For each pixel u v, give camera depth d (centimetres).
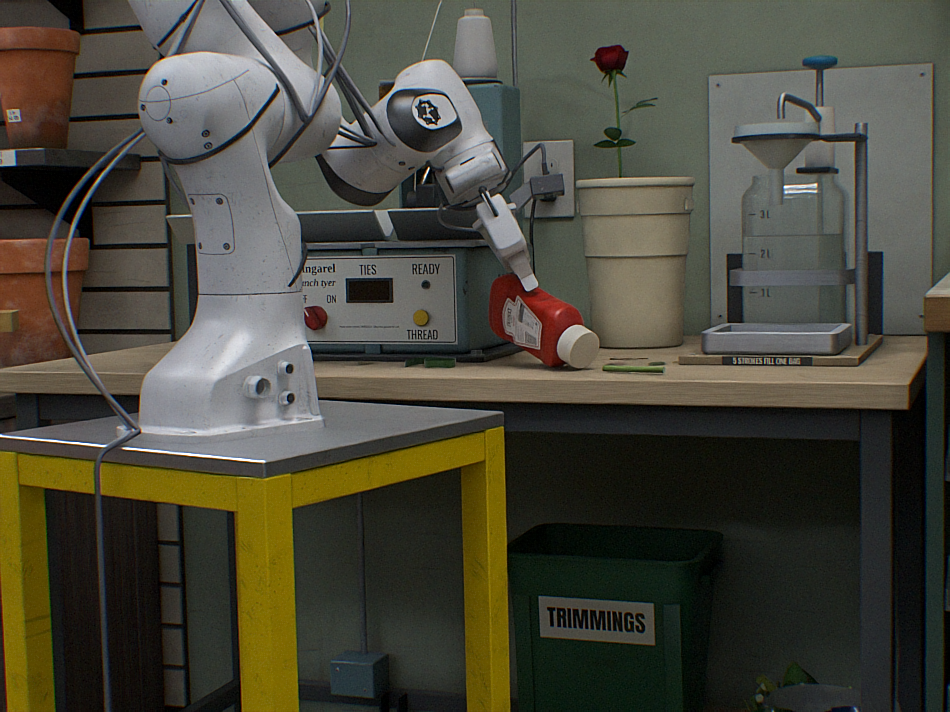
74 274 252.9
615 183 208.6
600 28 236.5
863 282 195.3
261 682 137.3
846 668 232.4
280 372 154.8
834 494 230.6
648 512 240.9
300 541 262.7
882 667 168.9
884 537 167.6
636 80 235.3
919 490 220.8
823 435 169.3
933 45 219.9
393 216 207.5
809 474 231.7
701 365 186.7
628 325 211.7
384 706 251.9
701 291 234.8
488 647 165.6
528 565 211.4
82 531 248.0
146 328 267.1
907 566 222.3
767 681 220.8
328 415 166.3
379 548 257.6
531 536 225.3
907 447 220.8
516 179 224.0
